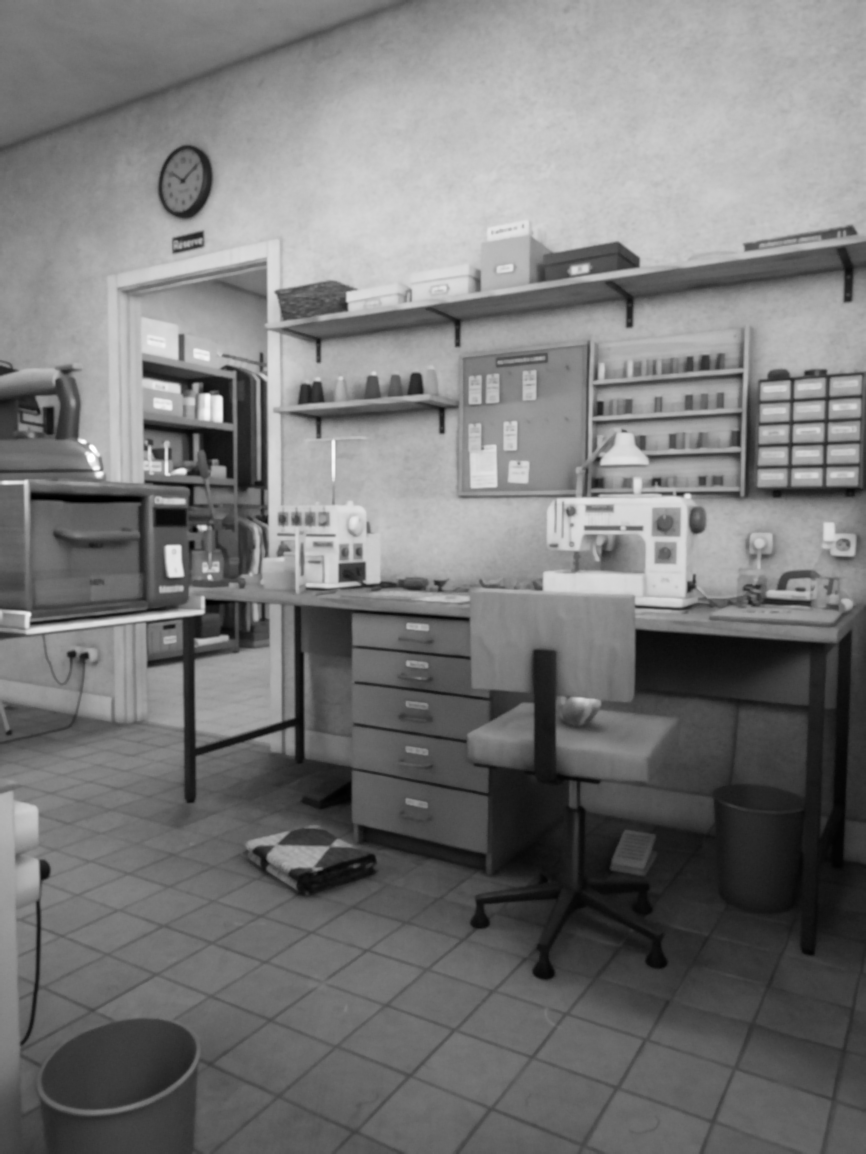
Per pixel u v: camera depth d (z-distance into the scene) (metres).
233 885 2.334
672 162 2.698
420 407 3.166
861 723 2.504
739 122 2.589
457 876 2.401
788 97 2.516
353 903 2.227
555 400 2.930
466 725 2.396
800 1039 1.652
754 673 2.569
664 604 2.274
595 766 1.845
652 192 2.735
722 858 2.246
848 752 2.526
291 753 3.624
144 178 3.917
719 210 2.633
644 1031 1.673
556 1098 1.477
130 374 4.102
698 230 2.668
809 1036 1.660
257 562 6.593
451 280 2.884
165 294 6.408
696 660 2.656
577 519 2.408
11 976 1.240
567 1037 1.652
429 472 3.218
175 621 5.935
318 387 3.305
